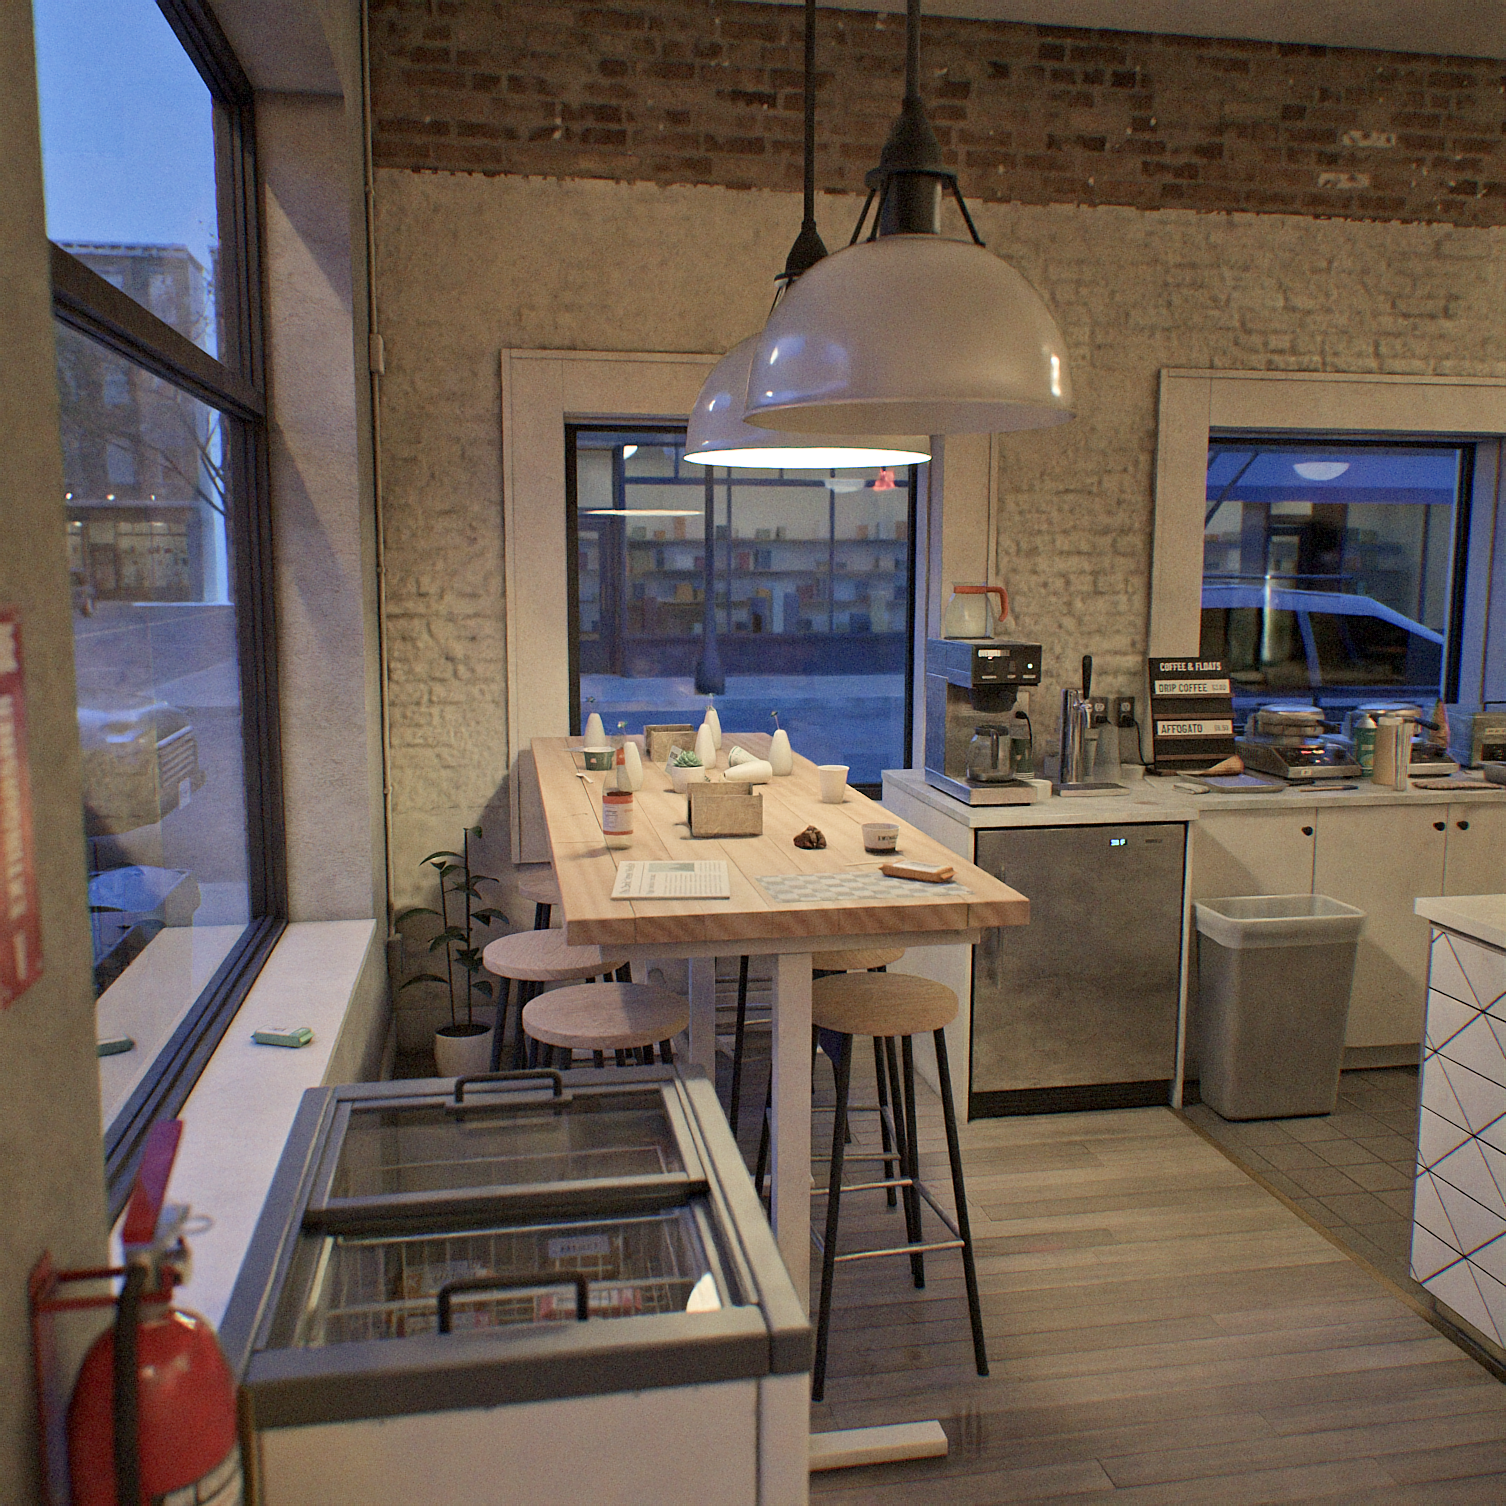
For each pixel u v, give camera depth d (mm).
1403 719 4701
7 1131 1040
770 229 4514
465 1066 4274
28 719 1105
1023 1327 2961
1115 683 4932
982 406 2579
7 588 1064
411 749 4520
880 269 2142
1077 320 4738
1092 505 4828
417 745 4522
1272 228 4822
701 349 4521
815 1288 3119
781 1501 1410
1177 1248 3305
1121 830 4005
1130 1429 2613
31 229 1138
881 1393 2725
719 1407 1384
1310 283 4865
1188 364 4828
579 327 4444
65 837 1192
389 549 4425
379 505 4318
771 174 4491
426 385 4378
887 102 4519
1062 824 4029
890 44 4502
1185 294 4789
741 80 4429
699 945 2321
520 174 4351
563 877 2492
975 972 3980
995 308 2125
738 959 4808
